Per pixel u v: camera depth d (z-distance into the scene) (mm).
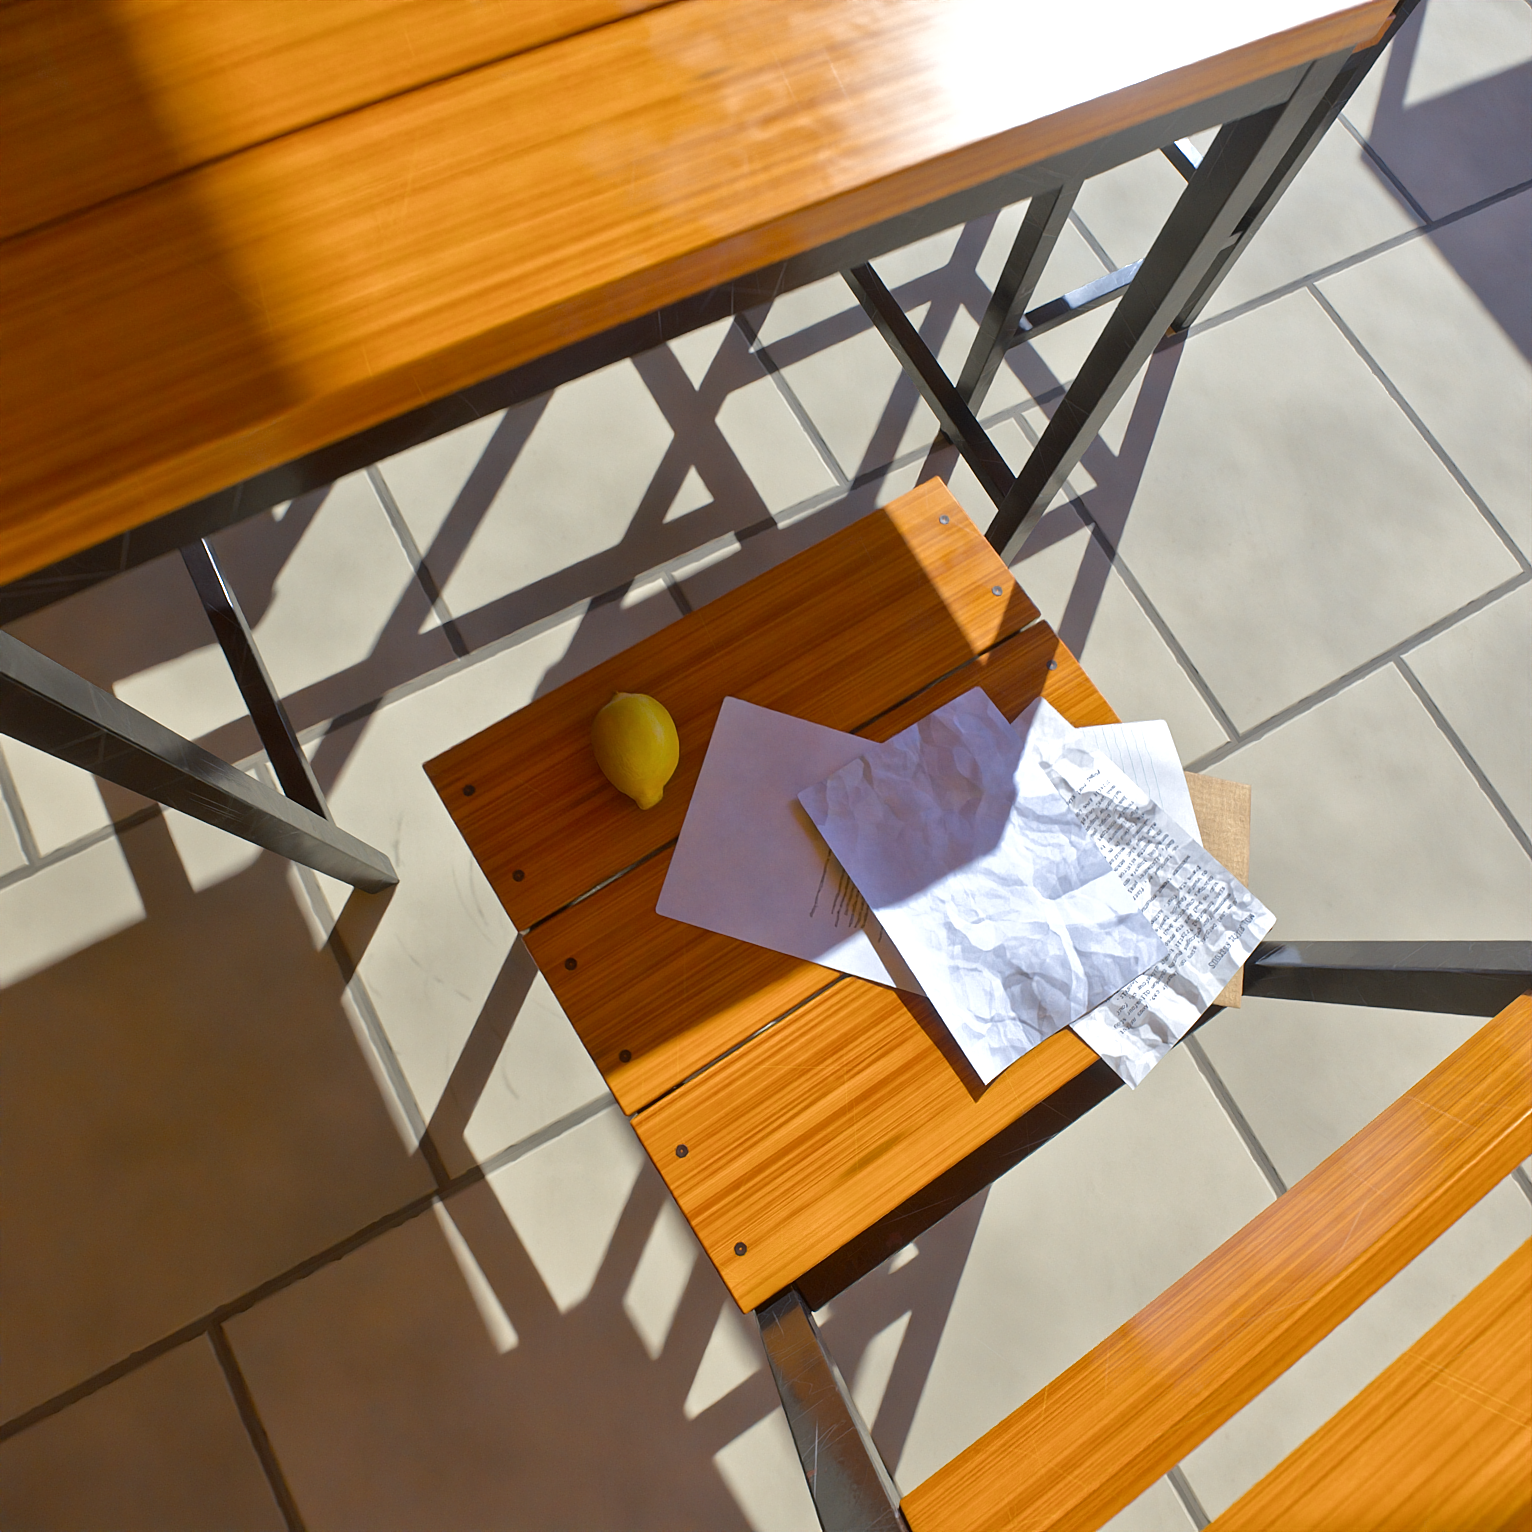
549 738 626
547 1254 954
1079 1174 1008
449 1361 923
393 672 1097
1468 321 1338
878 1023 594
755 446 1203
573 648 1119
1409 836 1130
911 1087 586
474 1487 897
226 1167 953
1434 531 1242
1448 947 479
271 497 418
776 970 598
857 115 432
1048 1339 965
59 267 385
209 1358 908
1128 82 450
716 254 416
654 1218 969
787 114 430
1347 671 1180
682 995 590
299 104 414
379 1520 884
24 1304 908
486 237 402
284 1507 881
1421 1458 248
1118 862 625
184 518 402
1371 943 536
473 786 614
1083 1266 985
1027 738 644
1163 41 459
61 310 380
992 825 625
